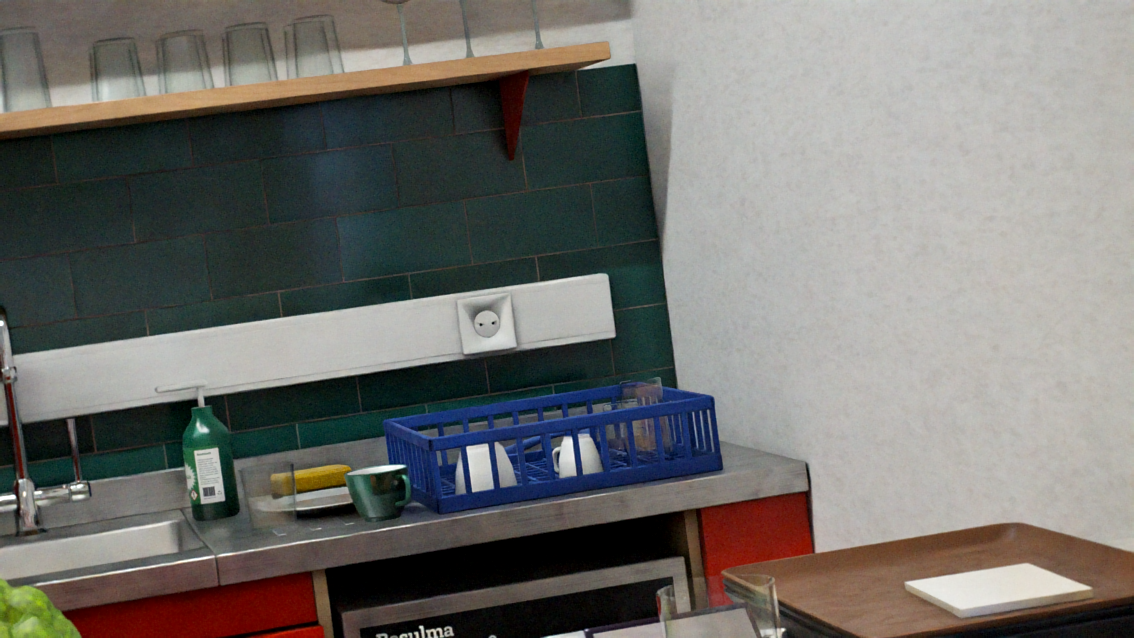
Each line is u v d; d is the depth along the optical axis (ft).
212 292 12.230
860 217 9.762
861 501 10.227
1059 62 7.799
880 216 9.543
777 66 10.498
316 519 11.036
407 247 12.432
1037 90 7.988
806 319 10.591
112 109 11.368
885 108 9.331
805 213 10.409
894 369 9.628
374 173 12.385
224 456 11.547
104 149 12.098
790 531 10.888
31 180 12.028
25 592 6.163
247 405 12.283
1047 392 8.243
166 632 10.379
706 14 11.387
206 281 12.222
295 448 12.340
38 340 12.057
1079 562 6.731
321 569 10.388
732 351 11.734
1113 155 7.521
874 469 10.016
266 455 12.272
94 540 11.641
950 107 8.713
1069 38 7.705
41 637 6.062
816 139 10.142
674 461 10.851
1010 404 8.561
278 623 10.479
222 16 12.228
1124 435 7.719
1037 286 8.201
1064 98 7.800
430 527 10.473
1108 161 7.560
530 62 11.780
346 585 11.189
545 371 12.602
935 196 8.965
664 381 12.738
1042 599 6.239
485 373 12.536
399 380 12.443
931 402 9.292
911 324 9.381
